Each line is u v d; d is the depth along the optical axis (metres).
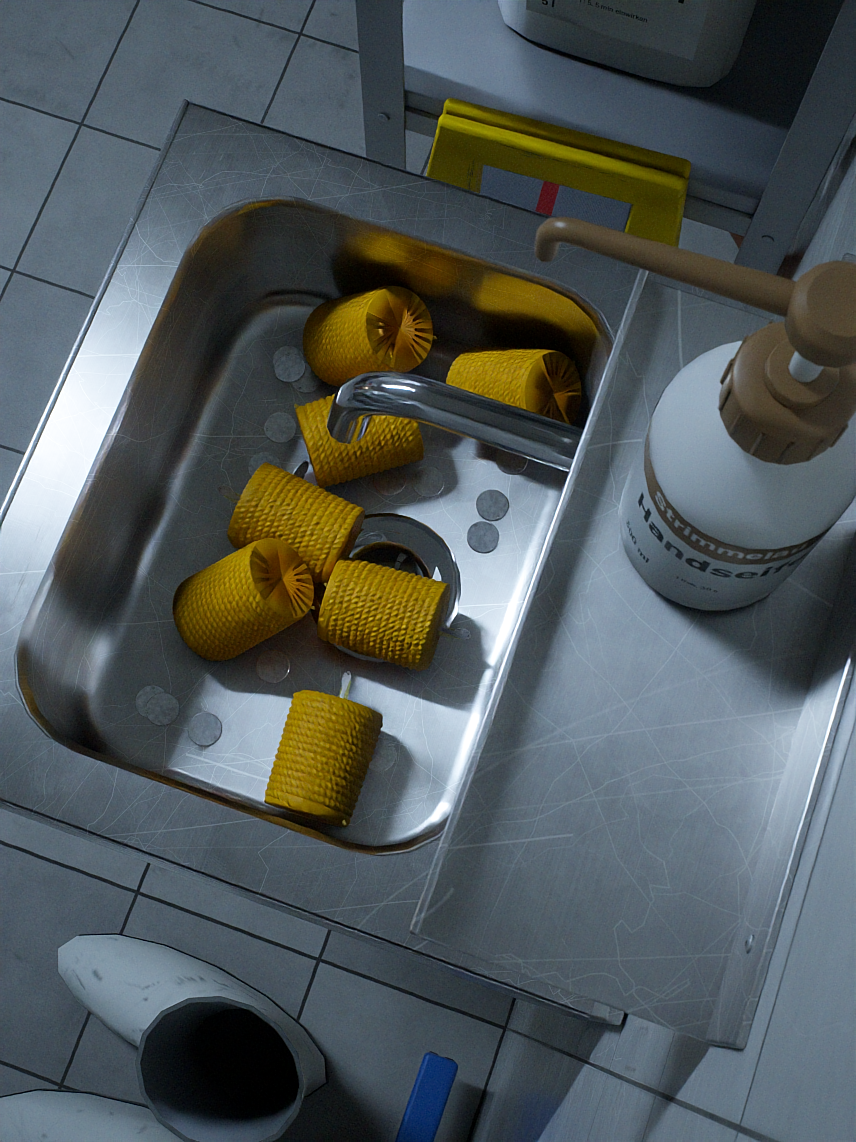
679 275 0.363
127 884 1.604
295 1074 1.517
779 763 0.504
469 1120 1.544
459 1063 1.558
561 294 0.856
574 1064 0.845
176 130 0.878
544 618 0.517
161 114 1.837
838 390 0.397
